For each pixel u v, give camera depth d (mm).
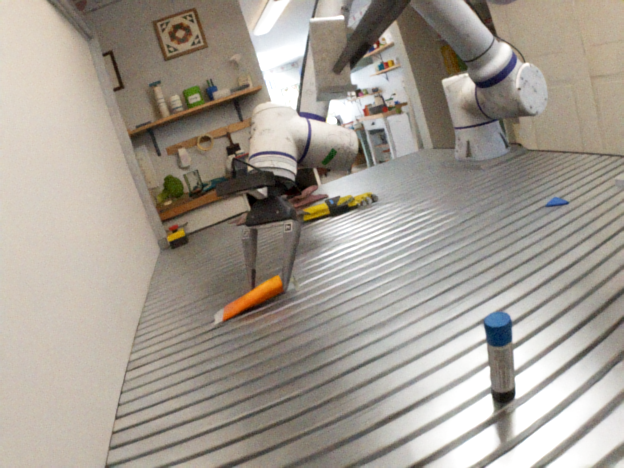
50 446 331
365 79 5684
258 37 4985
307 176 2187
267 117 790
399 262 743
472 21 905
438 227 846
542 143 2198
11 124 503
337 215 1200
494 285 554
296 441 395
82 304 586
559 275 523
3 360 317
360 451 356
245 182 718
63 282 542
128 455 435
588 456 251
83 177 834
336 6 924
